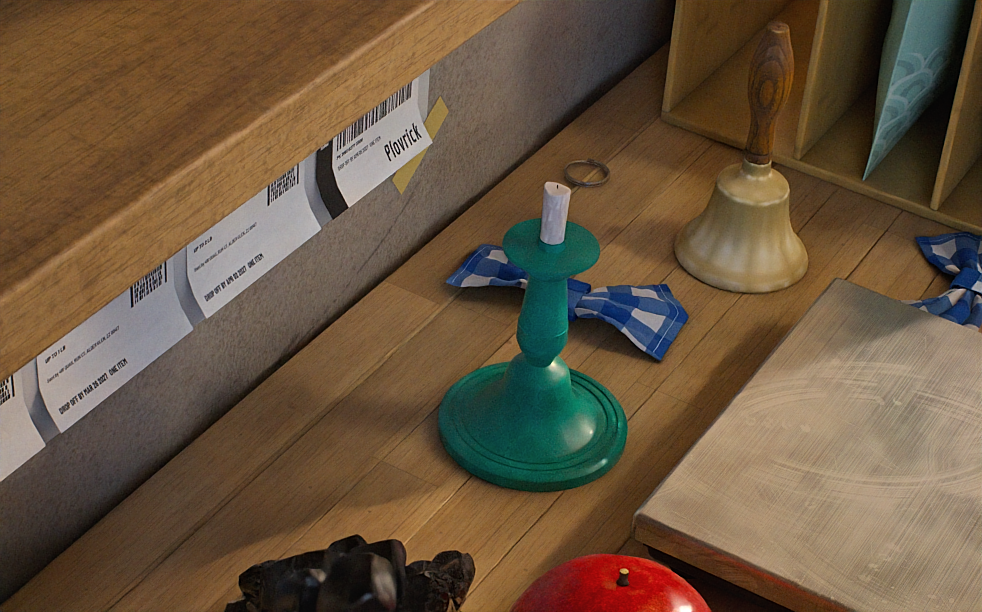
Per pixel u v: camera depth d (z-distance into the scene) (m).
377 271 1.211
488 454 1.050
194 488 1.027
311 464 1.048
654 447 1.078
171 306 1.012
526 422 1.053
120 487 1.041
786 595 0.946
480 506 1.031
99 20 0.513
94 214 0.442
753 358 1.147
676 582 0.864
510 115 1.296
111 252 0.444
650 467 1.064
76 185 0.450
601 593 0.846
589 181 1.287
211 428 1.066
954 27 1.259
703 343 1.156
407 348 1.133
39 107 0.476
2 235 0.433
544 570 0.996
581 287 1.164
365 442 1.065
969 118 1.258
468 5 0.551
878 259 1.237
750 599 0.971
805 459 1.016
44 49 0.499
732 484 0.996
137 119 0.475
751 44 1.434
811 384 1.066
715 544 0.960
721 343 1.157
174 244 0.465
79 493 1.008
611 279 1.201
